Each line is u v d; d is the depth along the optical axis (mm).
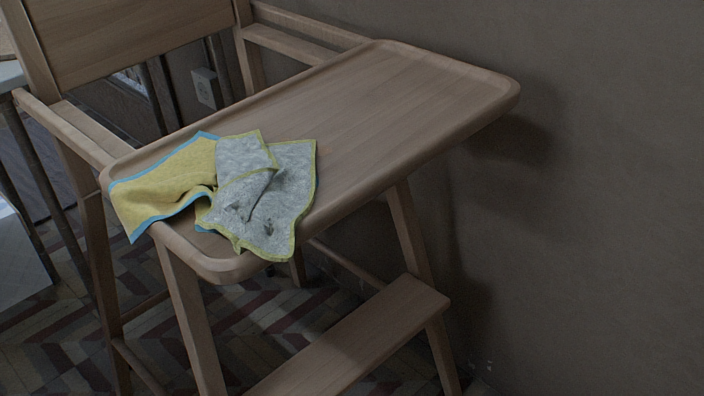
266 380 948
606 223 889
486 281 1151
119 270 1701
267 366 1402
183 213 640
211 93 1531
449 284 1241
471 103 764
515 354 1191
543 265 1022
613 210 870
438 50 969
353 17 1077
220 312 1545
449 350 1216
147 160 725
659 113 754
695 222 787
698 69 697
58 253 1782
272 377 952
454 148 1046
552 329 1080
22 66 870
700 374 893
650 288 886
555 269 1006
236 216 584
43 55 870
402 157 663
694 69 700
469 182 1059
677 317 876
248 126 768
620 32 742
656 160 786
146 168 714
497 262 1103
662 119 755
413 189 1182
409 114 756
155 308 1575
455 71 830
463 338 1295
